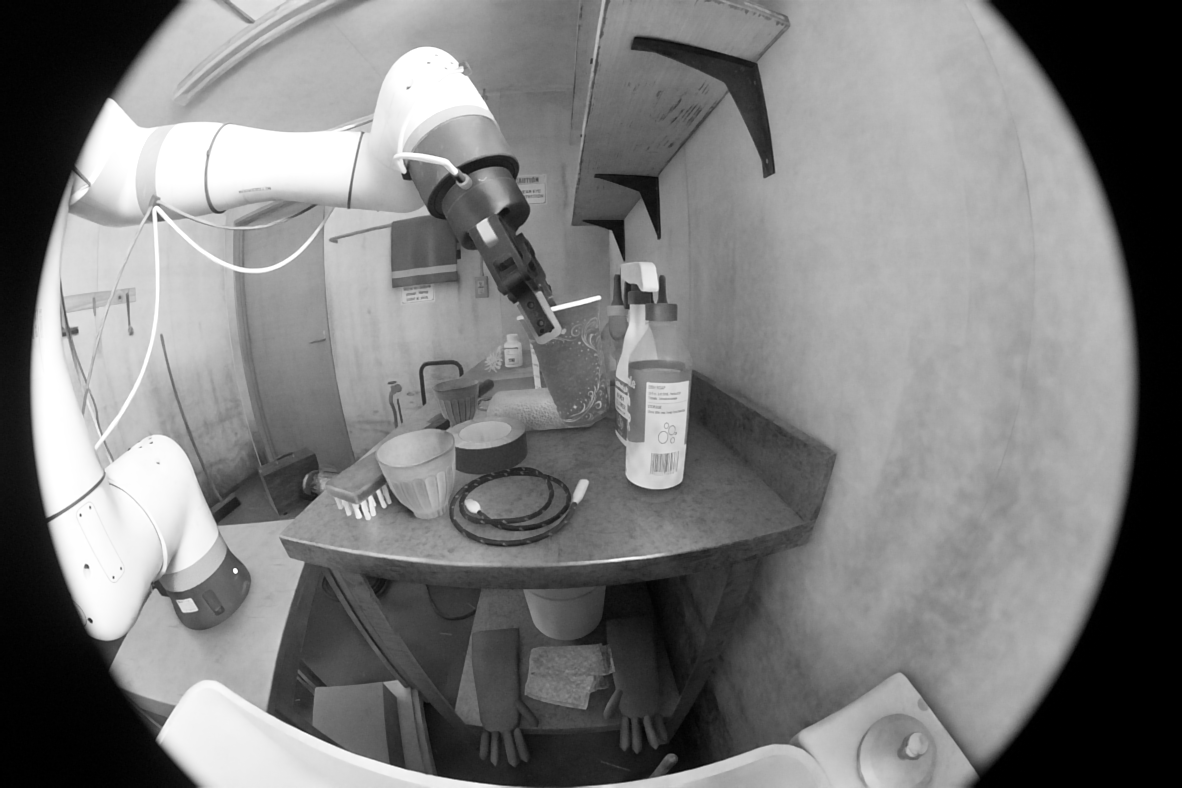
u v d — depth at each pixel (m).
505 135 1.422
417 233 1.428
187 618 0.137
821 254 0.260
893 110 0.121
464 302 1.649
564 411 0.292
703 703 0.471
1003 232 0.072
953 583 0.103
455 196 0.232
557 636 0.685
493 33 0.873
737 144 0.366
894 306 0.180
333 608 0.885
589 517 0.313
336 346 1.636
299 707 0.437
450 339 1.693
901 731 0.063
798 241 0.292
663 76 0.326
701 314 0.585
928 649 0.102
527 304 0.237
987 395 0.102
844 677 0.175
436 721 0.566
